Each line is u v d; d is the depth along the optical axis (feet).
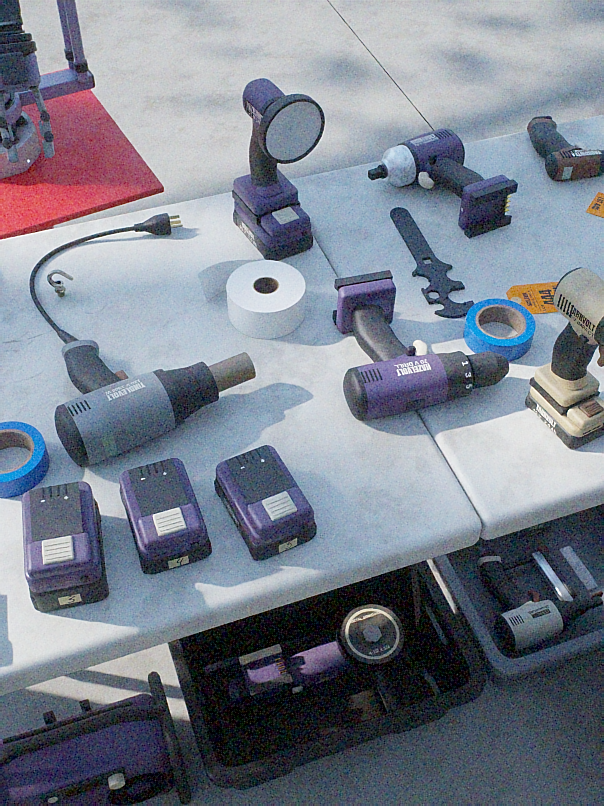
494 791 5.253
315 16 11.233
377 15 11.263
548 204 4.814
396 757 5.374
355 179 4.942
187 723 5.495
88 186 5.000
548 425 3.808
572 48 10.779
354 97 10.042
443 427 3.821
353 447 3.748
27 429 3.667
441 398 3.809
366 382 3.717
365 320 3.987
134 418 3.572
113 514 3.525
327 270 4.458
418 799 5.220
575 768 5.342
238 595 3.306
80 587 3.182
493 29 11.060
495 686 5.663
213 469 3.669
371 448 3.745
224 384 3.786
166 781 5.016
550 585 6.023
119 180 5.038
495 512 3.547
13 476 3.515
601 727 5.501
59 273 4.219
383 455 3.722
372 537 3.467
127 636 3.209
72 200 4.918
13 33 4.032
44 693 5.608
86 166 5.120
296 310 4.108
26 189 4.978
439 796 5.232
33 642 3.177
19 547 3.425
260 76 10.310
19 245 4.560
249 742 5.407
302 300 4.123
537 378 3.765
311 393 3.937
